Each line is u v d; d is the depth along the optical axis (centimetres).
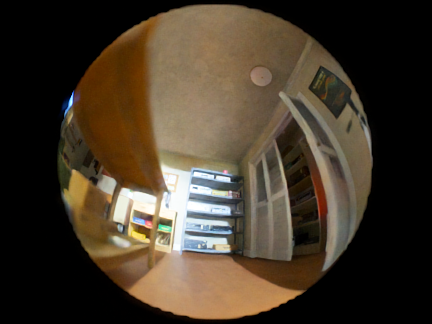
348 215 39.6
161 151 319.2
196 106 209.9
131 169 86.2
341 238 30.3
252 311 11.8
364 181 28.9
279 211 151.5
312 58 76.8
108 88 28.5
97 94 28.5
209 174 284.2
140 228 200.8
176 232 222.4
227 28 86.1
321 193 122.0
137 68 25.5
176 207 253.0
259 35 88.3
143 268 57.5
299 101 124.5
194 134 270.6
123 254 33.4
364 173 30.6
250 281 59.4
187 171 308.0
